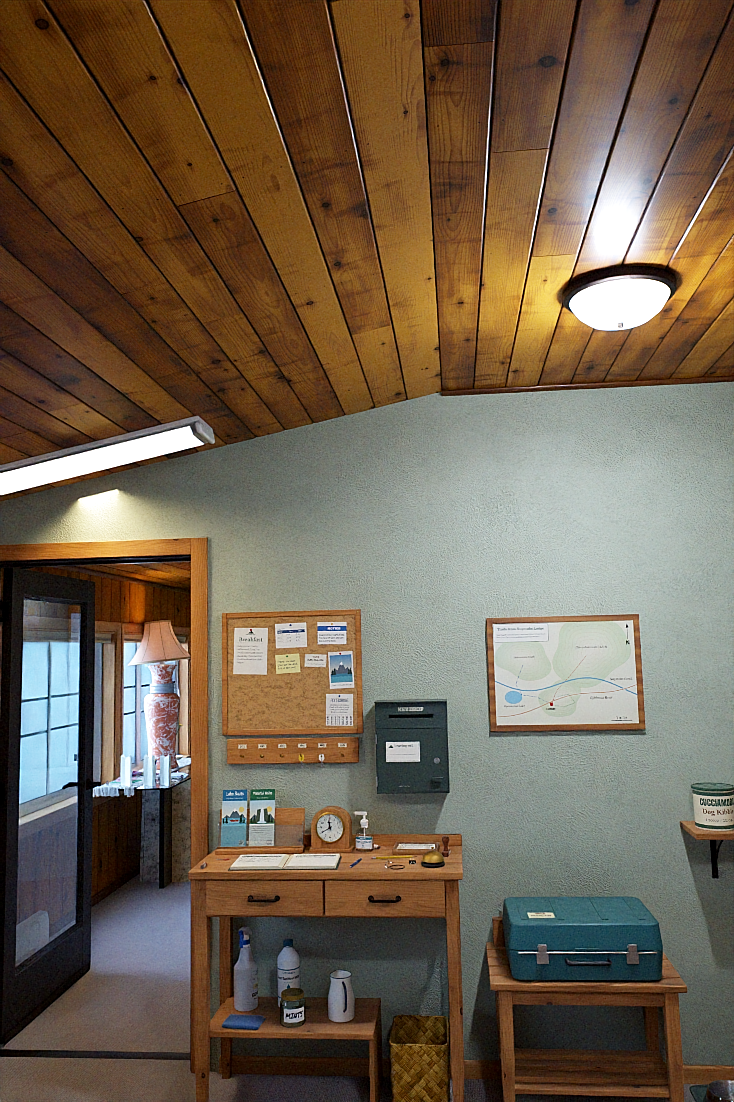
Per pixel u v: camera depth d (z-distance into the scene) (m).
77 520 3.768
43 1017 4.019
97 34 1.370
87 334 2.396
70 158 1.654
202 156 1.733
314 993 3.458
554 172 1.990
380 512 3.645
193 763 3.586
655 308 2.597
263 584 3.659
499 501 3.603
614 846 3.411
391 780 3.396
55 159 1.641
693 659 3.460
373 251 2.294
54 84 1.454
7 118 1.506
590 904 3.211
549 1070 3.149
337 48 1.526
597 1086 2.995
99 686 6.276
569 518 3.567
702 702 3.439
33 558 3.749
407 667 3.564
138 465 3.747
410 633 3.578
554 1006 3.367
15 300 2.126
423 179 2.001
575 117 1.785
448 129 1.815
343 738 3.537
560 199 2.112
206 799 3.565
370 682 3.571
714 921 3.347
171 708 6.693
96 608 6.019
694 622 3.476
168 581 7.264
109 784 5.938
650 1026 3.263
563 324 2.937
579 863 3.416
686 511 3.526
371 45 1.531
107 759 6.230
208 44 1.443
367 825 3.415
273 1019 3.215
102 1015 4.025
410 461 3.657
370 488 3.660
